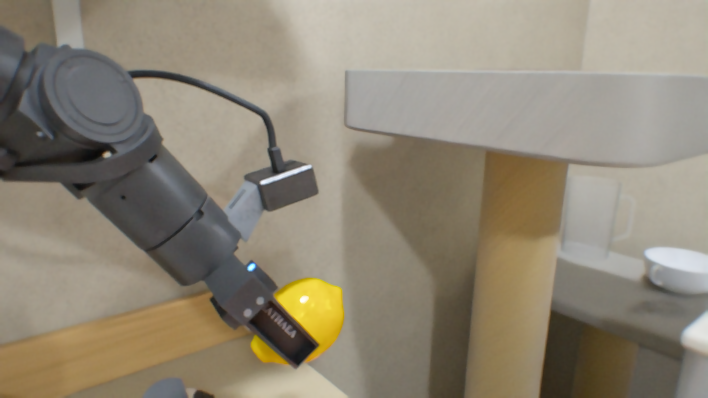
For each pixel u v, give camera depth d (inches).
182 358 22.59
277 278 25.85
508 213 22.18
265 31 22.63
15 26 16.78
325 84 25.32
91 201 11.95
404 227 31.34
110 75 11.51
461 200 34.54
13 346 18.24
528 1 34.84
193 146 21.57
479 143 17.46
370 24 26.38
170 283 22.16
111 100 11.34
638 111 14.01
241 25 21.85
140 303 21.47
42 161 11.51
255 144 23.47
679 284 30.61
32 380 18.83
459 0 30.36
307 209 26.19
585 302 30.59
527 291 22.70
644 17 37.23
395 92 20.33
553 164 21.38
